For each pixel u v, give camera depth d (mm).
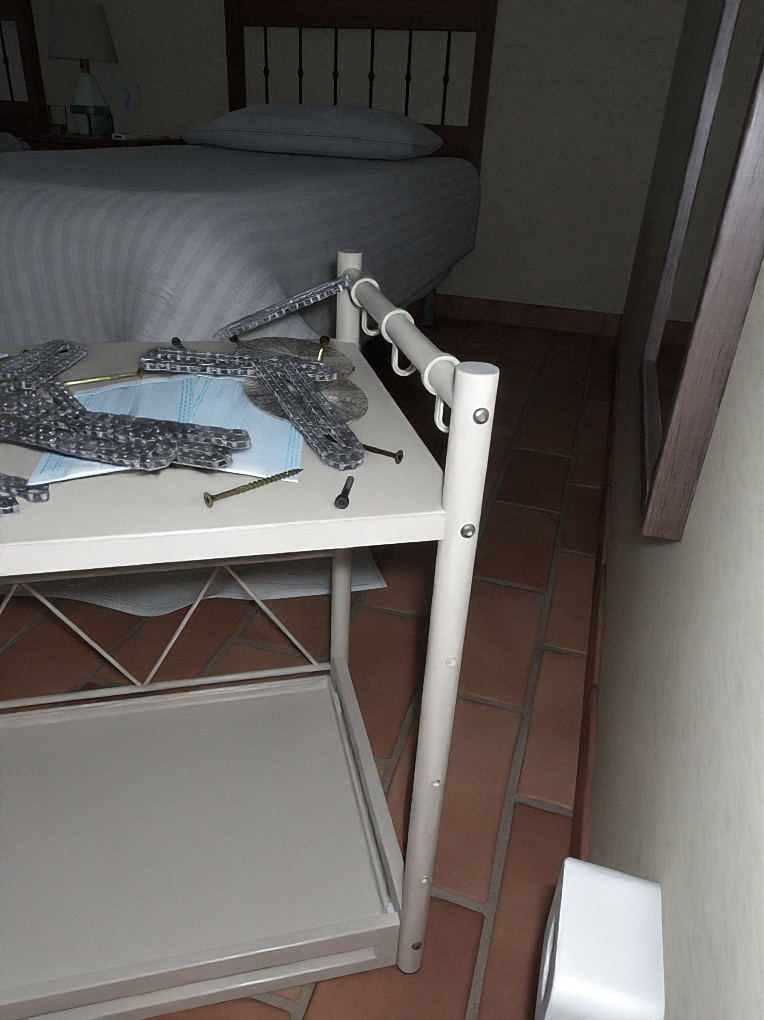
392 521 441
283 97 2716
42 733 892
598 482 1639
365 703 995
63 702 974
